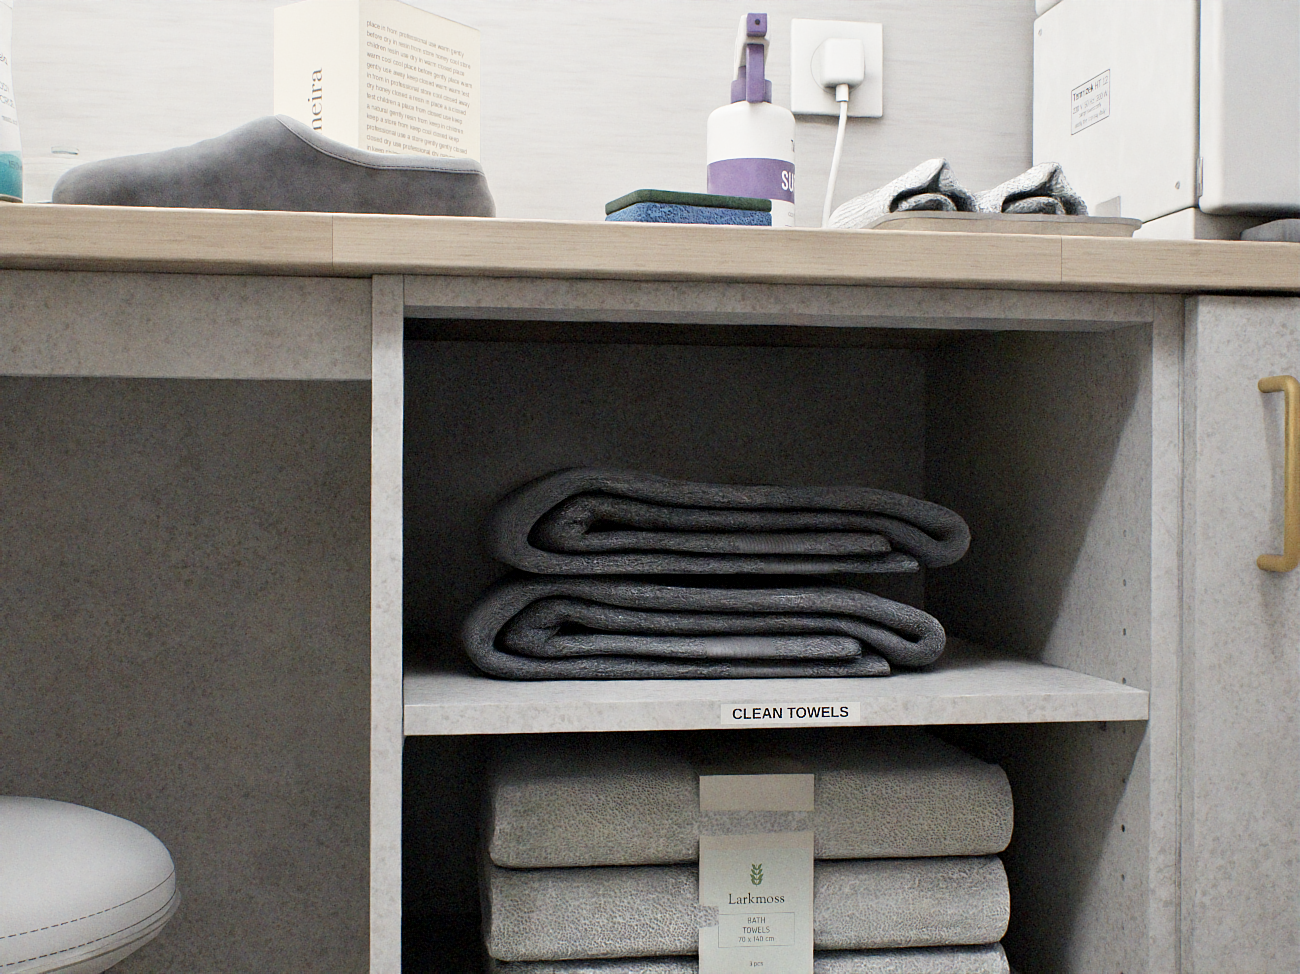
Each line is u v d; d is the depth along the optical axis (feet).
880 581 4.618
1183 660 3.236
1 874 2.980
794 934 3.354
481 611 3.409
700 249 2.992
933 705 3.167
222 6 4.346
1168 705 3.247
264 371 3.019
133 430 4.250
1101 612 3.469
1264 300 3.204
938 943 3.429
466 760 4.430
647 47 4.535
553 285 3.040
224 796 4.294
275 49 3.827
